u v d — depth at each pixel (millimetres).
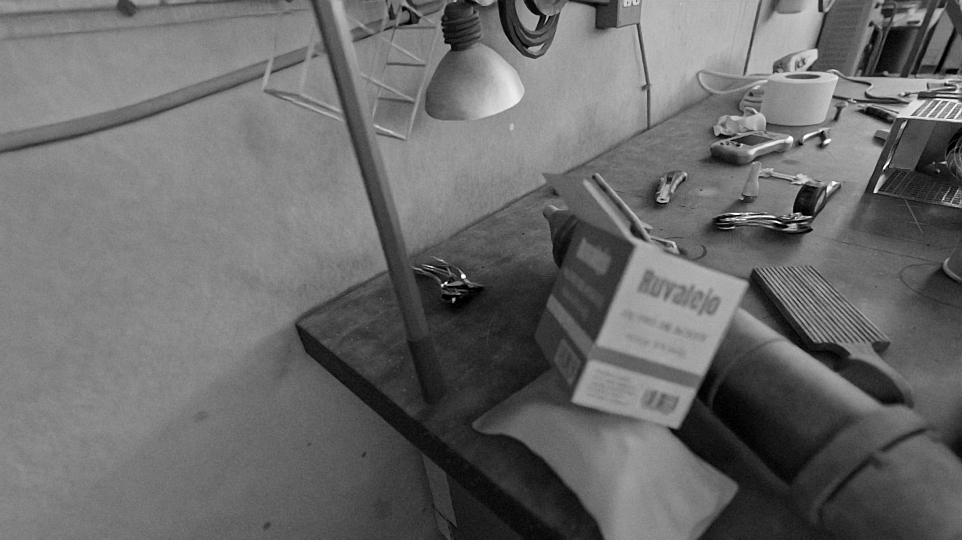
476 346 571
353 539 944
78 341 493
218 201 550
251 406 671
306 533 838
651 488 351
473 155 844
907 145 880
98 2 428
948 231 701
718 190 898
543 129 973
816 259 668
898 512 285
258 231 597
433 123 752
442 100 608
